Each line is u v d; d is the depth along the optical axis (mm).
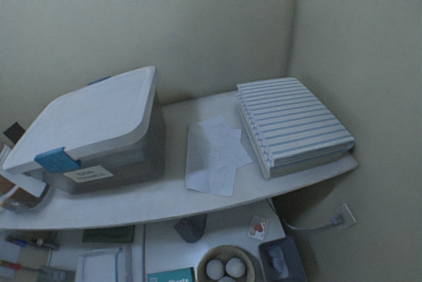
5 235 422
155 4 367
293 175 355
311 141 306
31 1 247
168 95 591
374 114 280
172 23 416
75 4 303
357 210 363
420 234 183
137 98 300
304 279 360
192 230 588
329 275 503
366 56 262
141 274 513
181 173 394
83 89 392
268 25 466
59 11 299
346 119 368
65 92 471
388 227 262
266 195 332
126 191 371
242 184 357
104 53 425
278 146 308
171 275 467
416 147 197
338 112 392
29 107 458
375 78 257
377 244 290
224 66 551
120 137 226
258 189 344
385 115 254
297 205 757
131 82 364
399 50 190
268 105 400
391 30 190
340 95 370
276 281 444
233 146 434
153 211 331
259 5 416
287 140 315
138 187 376
